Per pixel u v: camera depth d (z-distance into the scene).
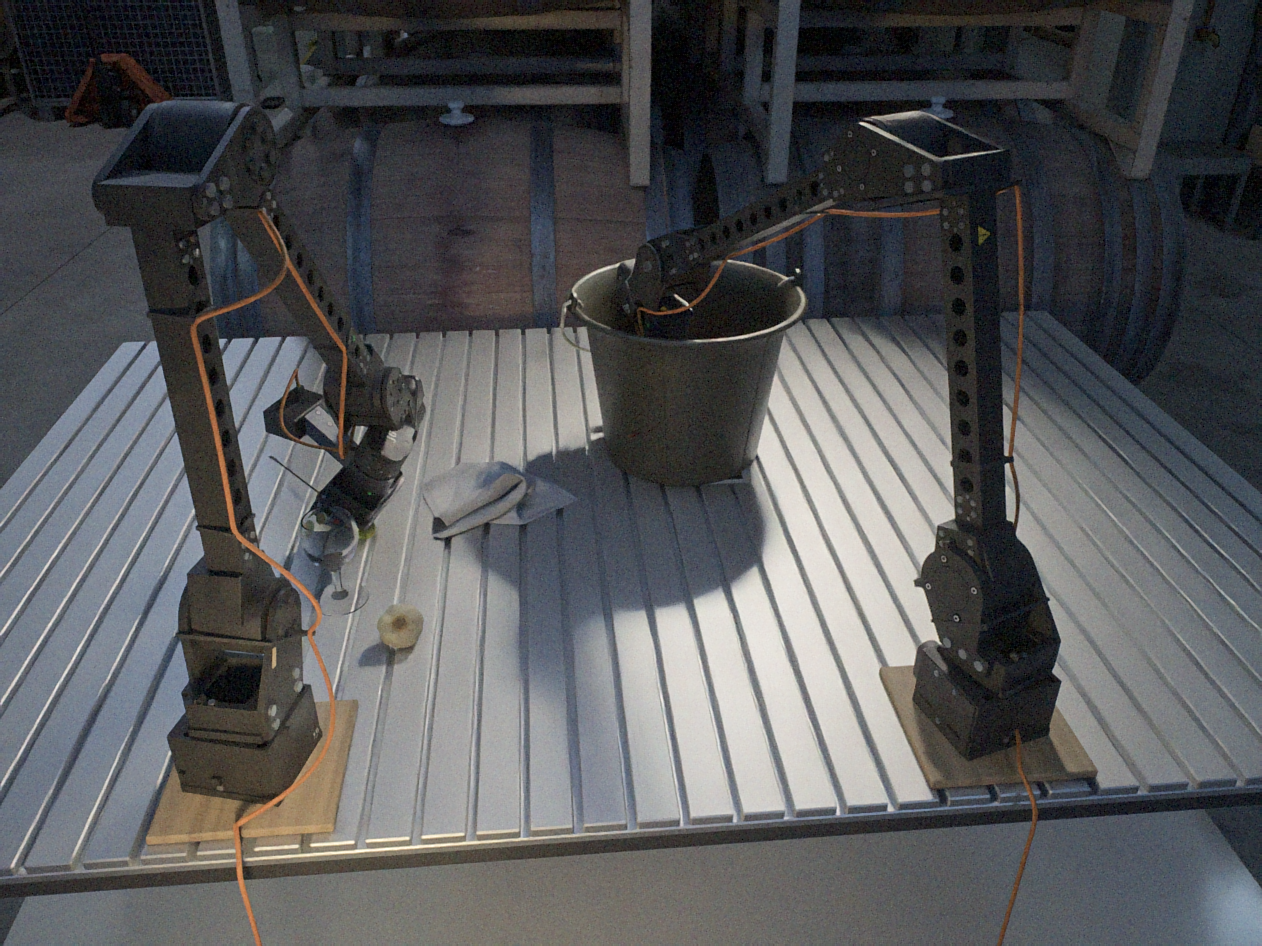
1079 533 1.305
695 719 1.020
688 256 1.218
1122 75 4.653
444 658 1.098
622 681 1.067
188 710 0.883
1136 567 1.242
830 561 1.252
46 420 3.101
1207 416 3.125
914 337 1.849
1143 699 1.045
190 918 1.376
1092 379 1.697
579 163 2.037
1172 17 1.906
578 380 1.722
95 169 5.670
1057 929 1.362
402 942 1.345
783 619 1.155
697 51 3.263
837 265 2.006
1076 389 1.664
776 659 1.097
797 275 1.397
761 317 1.461
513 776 0.956
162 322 0.766
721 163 2.122
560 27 2.180
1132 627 1.144
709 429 1.345
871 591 1.200
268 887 1.417
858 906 1.391
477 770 0.978
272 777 0.897
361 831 0.916
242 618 0.873
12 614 1.163
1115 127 2.107
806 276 2.015
